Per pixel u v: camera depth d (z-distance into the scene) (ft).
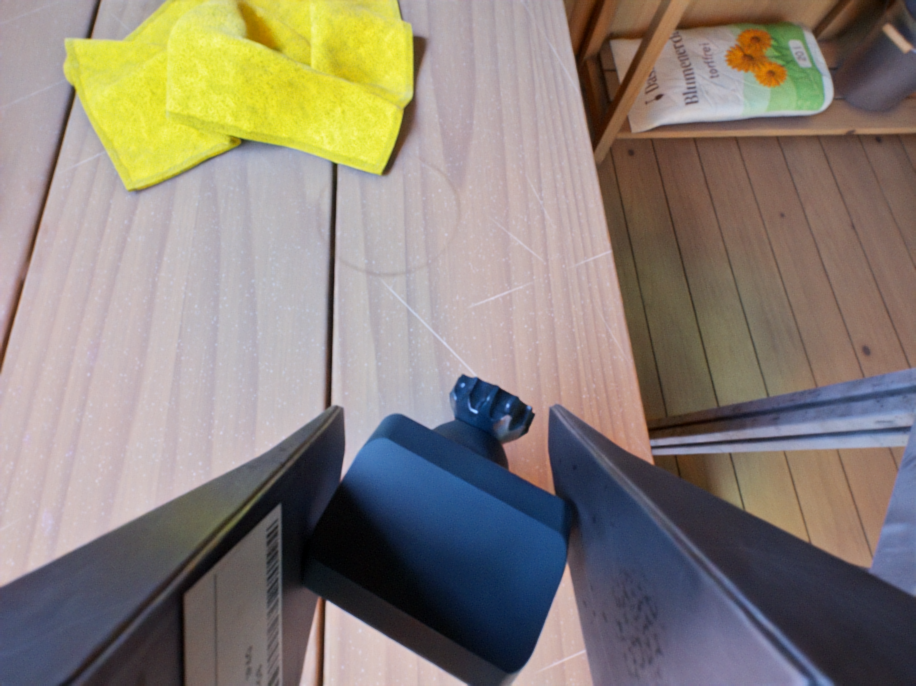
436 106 0.798
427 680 0.521
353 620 0.537
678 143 4.446
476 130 0.785
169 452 0.588
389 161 0.755
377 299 0.673
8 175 0.710
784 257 4.079
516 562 0.238
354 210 0.721
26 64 0.784
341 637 0.531
